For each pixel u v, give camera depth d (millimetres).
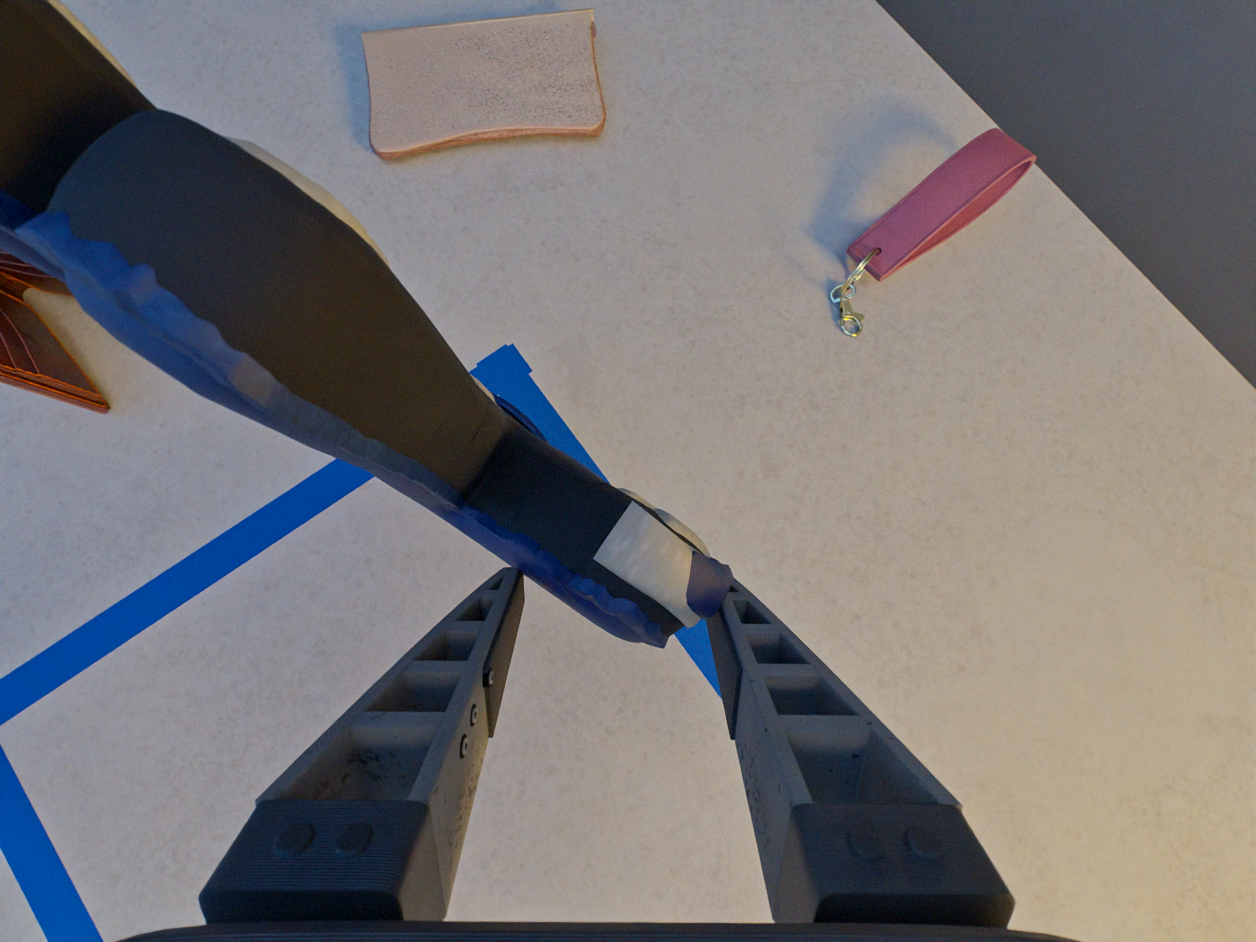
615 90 382
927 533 329
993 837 299
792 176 371
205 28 389
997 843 298
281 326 56
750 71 386
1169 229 472
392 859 71
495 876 293
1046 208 369
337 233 59
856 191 370
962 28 511
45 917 288
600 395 342
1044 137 509
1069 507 332
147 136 55
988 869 71
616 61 387
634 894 292
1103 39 434
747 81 385
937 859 72
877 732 93
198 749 303
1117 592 323
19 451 332
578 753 305
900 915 70
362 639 314
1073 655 317
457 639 123
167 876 292
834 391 344
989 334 352
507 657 131
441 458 107
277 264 55
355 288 61
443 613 318
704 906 292
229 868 70
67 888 290
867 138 377
